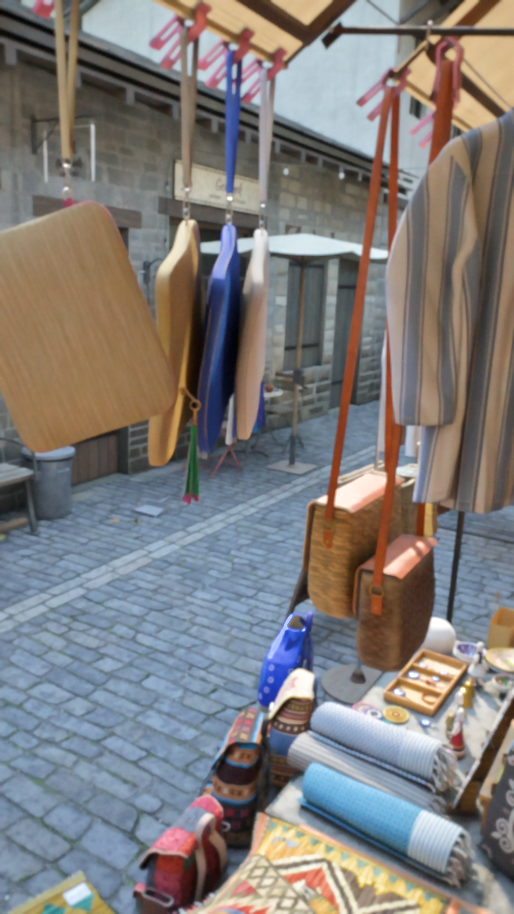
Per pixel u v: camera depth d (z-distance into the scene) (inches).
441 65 43.00
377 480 56.32
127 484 253.71
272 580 178.40
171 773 107.65
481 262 41.60
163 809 100.72
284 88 440.41
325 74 425.49
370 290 425.60
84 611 157.85
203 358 41.29
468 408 44.95
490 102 56.27
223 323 40.46
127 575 177.67
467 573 187.66
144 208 248.70
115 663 137.36
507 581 183.64
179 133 257.98
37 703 123.58
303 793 86.61
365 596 48.11
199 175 269.89
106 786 104.48
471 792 86.71
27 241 32.63
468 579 183.80
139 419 35.42
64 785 104.20
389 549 51.48
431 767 85.41
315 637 150.63
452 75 43.76
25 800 100.91
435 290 42.40
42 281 32.92
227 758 92.96
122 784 105.06
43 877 88.33
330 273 377.43
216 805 84.40
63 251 32.93
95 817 98.58
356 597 49.07
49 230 32.76
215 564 186.27
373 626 48.19
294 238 253.74
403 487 58.82
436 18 411.49
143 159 244.33
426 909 73.43
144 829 96.65
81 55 193.25
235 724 97.90
